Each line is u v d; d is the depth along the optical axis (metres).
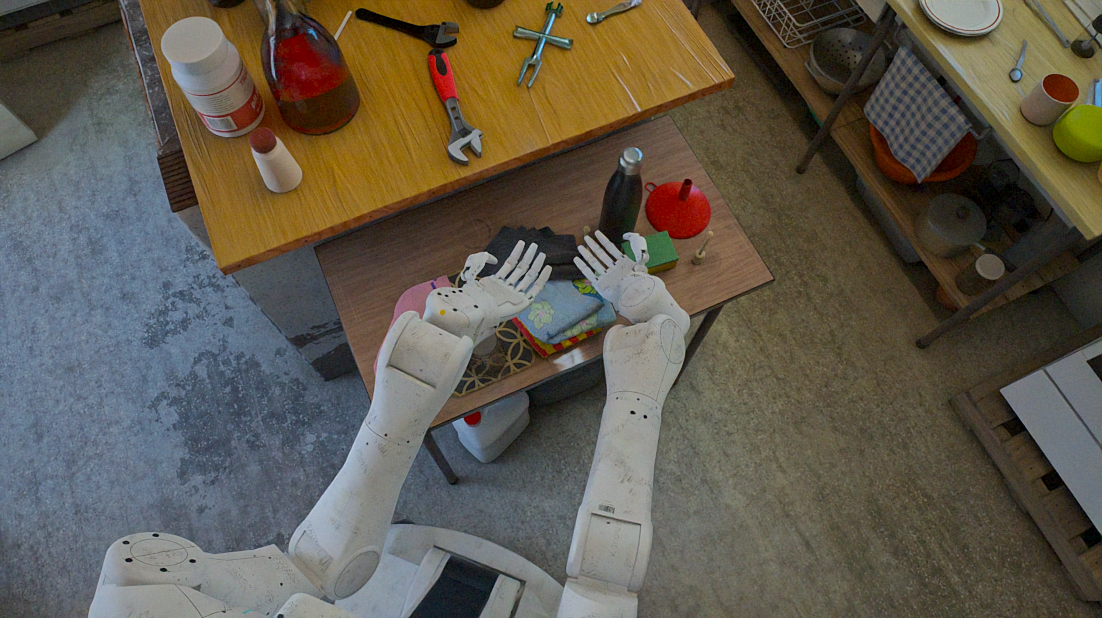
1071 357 1.629
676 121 2.418
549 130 1.211
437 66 1.242
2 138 2.269
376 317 1.349
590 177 1.476
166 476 1.935
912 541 1.888
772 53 2.271
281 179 1.129
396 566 1.496
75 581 1.825
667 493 1.932
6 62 2.495
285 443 1.974
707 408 2.026
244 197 1.154
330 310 1.693
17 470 1.935
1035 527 1.904
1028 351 2.104
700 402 2.033
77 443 1.967
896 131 1.832
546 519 1.902
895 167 1.964
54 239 2.218
